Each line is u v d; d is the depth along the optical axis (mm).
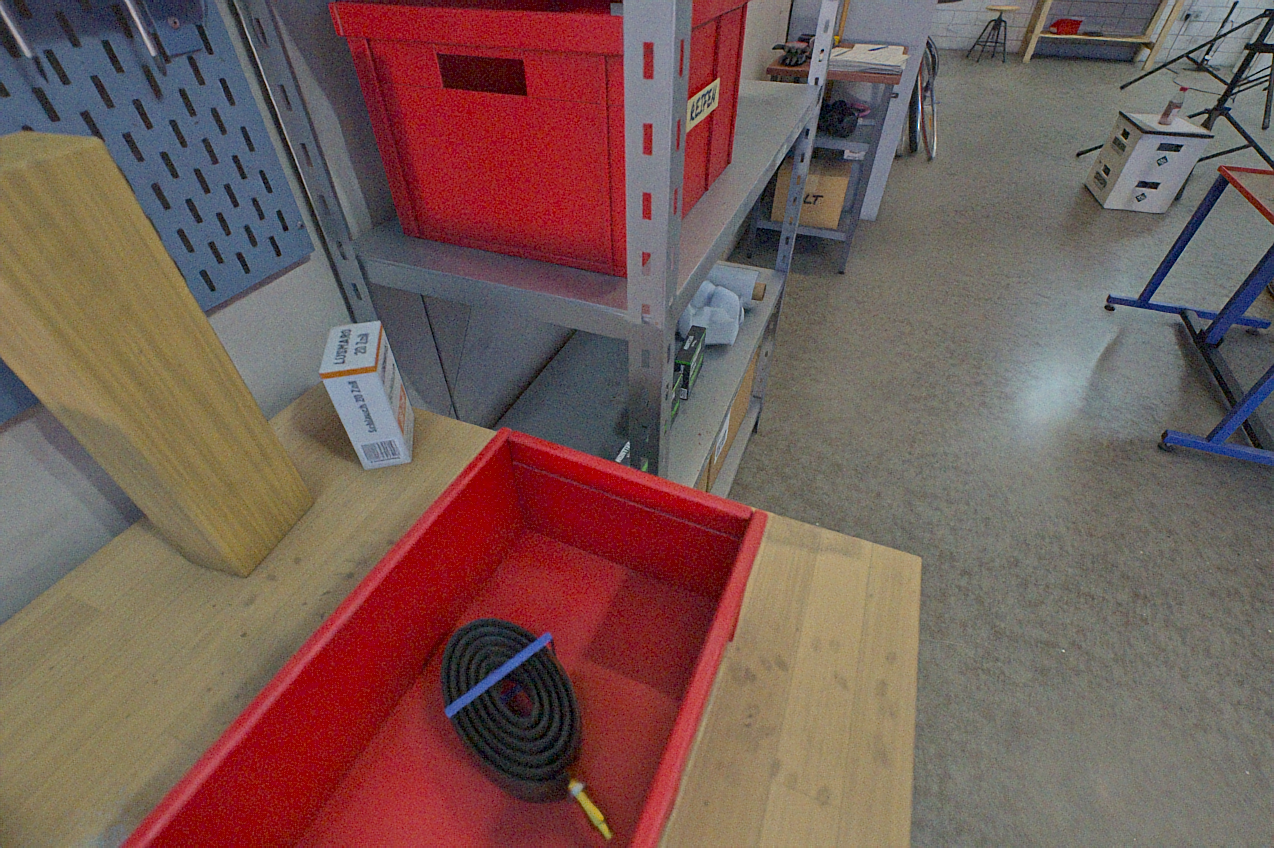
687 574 422
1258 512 1586
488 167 559
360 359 482
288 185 564
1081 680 1246
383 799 335
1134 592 1404
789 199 1377
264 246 557
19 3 374
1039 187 3424
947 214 3130
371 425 516
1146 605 1378
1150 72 5011
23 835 333
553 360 1207
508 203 577
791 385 2021
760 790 348
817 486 1668
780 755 362
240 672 404
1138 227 2993
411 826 325
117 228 326
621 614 422
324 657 298
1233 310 2003
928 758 1134
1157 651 1293
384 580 326
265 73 516
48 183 292
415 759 351
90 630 428
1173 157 2947
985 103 4885
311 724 303
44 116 388
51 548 469
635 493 386
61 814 340
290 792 302
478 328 958
